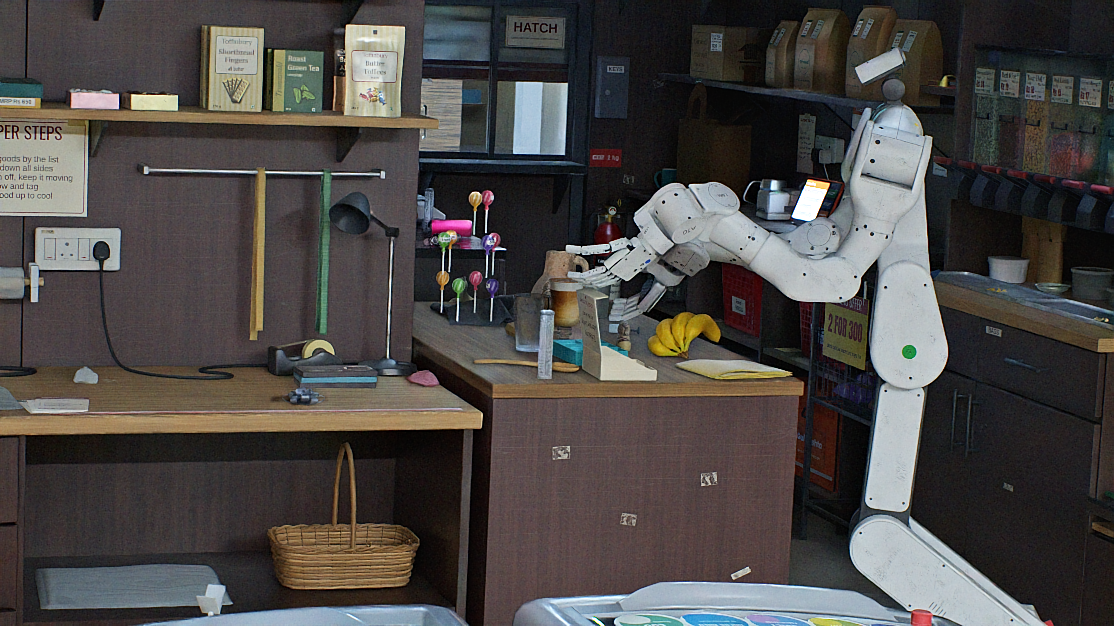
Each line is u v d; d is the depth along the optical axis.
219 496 5.201
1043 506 6.125
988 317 6.387
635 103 9.571
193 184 5.115
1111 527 5.844
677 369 5.083
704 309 8.993
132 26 5.031
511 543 4.853
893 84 4.963
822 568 7.240
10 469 4.512
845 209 5.197
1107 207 6.216
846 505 7.697
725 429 4.960
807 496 7.590
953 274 7.043
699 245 5.275
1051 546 6.086
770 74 8.674
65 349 5.081
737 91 9.524
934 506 6.698
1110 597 5.818
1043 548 6.124
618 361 4.902
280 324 5.213
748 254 4.828
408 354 5.309
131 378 4.966
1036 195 6.485
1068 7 7.046
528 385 4.818
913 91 7.653
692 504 4.960
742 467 4.983
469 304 5.645
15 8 4.955
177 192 5.107
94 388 4.829
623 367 4.906
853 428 7.667
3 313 5.032
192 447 5.168
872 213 4.773
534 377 4.896
